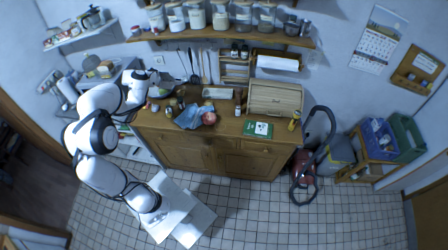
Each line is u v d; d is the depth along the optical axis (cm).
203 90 121.2
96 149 37.2
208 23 86.8
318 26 78.0
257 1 73.7
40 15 67.6
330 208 150.7
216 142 114.2
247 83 116.4
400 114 109.9
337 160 133.8
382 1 51.9
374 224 133.6
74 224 134.0
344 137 147.0
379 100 108.8
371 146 114.4
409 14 49.1
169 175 175.7
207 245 135.8
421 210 107.0
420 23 48.9
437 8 34.6
